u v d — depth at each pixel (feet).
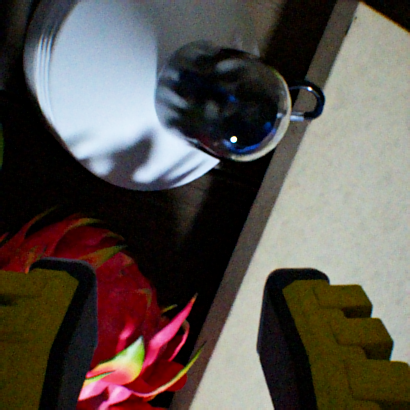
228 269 1.095
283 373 0.399
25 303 0.396
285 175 1.038
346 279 1.180
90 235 0.932
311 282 0.437
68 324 0.390
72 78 0.834
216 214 1.249
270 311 0.430
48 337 0.375
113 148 0.878
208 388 1.092
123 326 0.869
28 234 0.988
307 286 0.433
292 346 0.387
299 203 1.063
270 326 0.430
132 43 0.820
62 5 0.857
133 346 0.777
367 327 0.396
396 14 1.316
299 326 0.402
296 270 0.444
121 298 0.876
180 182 0.981
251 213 1.082
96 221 0.909
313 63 1.048
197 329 1.318
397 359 1.338
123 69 0.823
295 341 0.391
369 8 1.008
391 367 0.366
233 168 1.233
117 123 0.851
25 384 0.338
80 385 0.419
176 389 0.928
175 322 0.896
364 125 1.081
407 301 1.293
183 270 1.252
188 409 1.092
